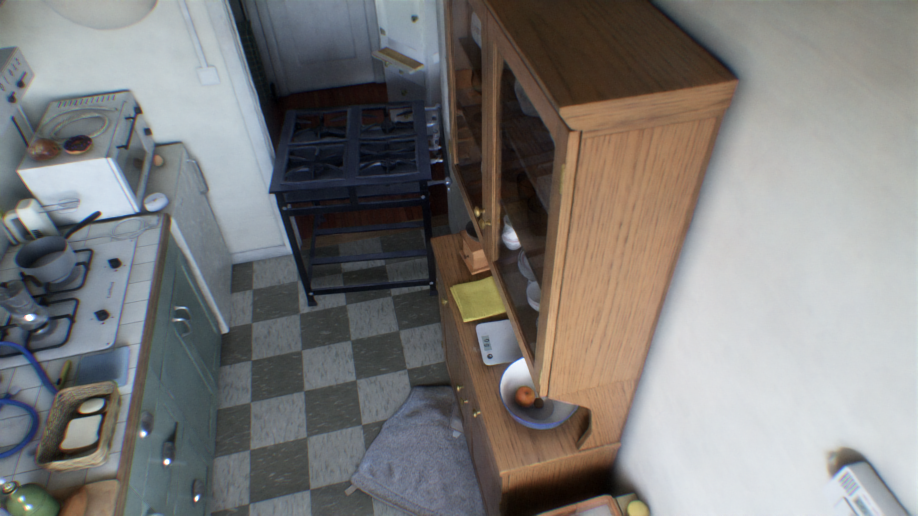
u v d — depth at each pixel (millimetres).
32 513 1477
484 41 1334
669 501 1506
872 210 742
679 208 1100
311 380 2922
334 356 3020
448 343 2556
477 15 1354
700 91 917
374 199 3897
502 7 1136
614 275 1192
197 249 2796
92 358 1939
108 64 2601
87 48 2538
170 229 2563
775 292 953
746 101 936
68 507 1536
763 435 1057
